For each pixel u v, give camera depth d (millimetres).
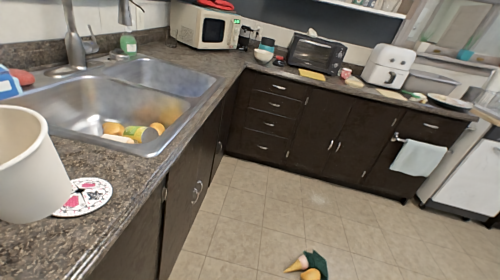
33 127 237
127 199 495
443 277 1687
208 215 1655
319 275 1397
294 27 2223
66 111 908
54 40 965
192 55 1609
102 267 491
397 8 2068
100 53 1195
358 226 1894
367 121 1906
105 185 506
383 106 1839
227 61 1689
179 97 976
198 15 1618
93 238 415
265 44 1965
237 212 1733
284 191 2047
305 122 1975
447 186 2039
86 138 624
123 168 568
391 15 1856
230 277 1337
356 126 1936
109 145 619
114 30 1276
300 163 2161
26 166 204
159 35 1704
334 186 2272
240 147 2166
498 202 2046
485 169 1933
